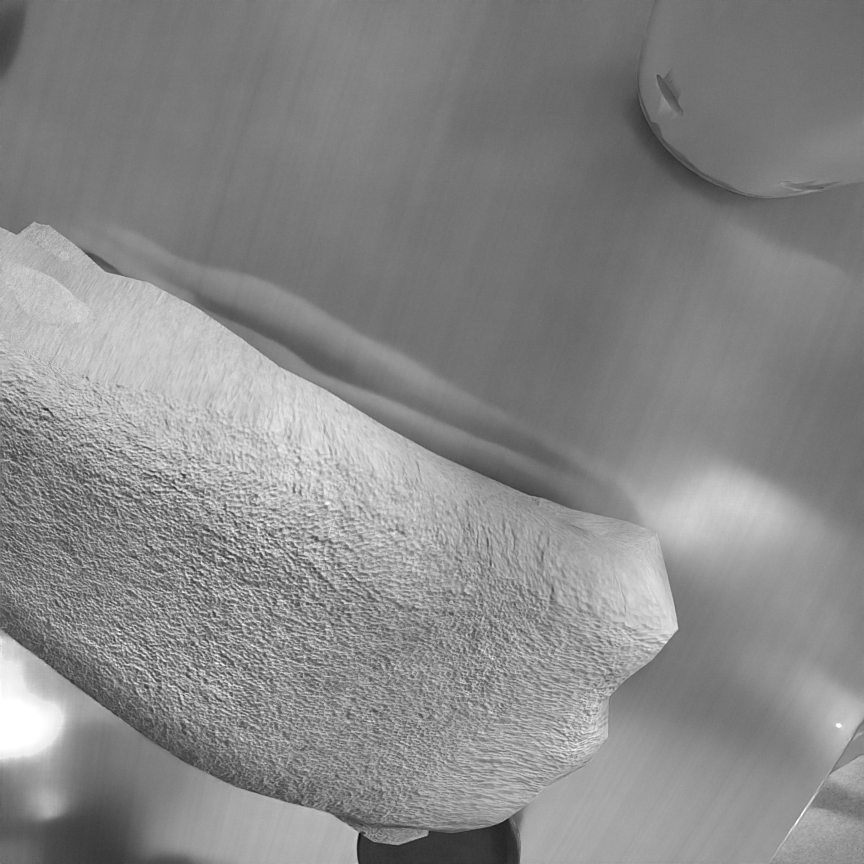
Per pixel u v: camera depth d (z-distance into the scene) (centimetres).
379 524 9.3
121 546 9.7
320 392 10.5
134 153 12.8
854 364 11.7
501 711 10.0
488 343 12.7
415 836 11.9
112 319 10.6
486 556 9.6
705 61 6.4
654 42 8.0
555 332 12.4
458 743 9.9
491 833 14.0
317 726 9.7
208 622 9.6
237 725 9.7
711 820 14.1
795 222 11.4
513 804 10.7
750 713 13.4
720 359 12.1
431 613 9.4
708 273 11.8
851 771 110.3
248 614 9.5
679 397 12.3
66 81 12.7
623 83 11.3
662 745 13.9
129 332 10.5
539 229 12.1
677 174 11.5
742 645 13.2
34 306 10.5
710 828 14.2
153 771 16.1
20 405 9.4
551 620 9.7
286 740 9.7
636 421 12.6
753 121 6.7
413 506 9.5
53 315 10.5
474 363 12.8
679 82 7.7
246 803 15.8
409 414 13.1
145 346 10.4
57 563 9.9
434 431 13.1
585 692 10.2
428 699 9.7
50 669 15.9
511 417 12.9
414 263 12.5
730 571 12.9
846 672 12.9
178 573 9.6
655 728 13.8
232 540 9.4
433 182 12.2
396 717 9.7
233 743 9.8
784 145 6.8
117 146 12.8
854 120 5.1
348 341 13.0
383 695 9.6
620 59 11.2
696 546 12.9
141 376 10.1
